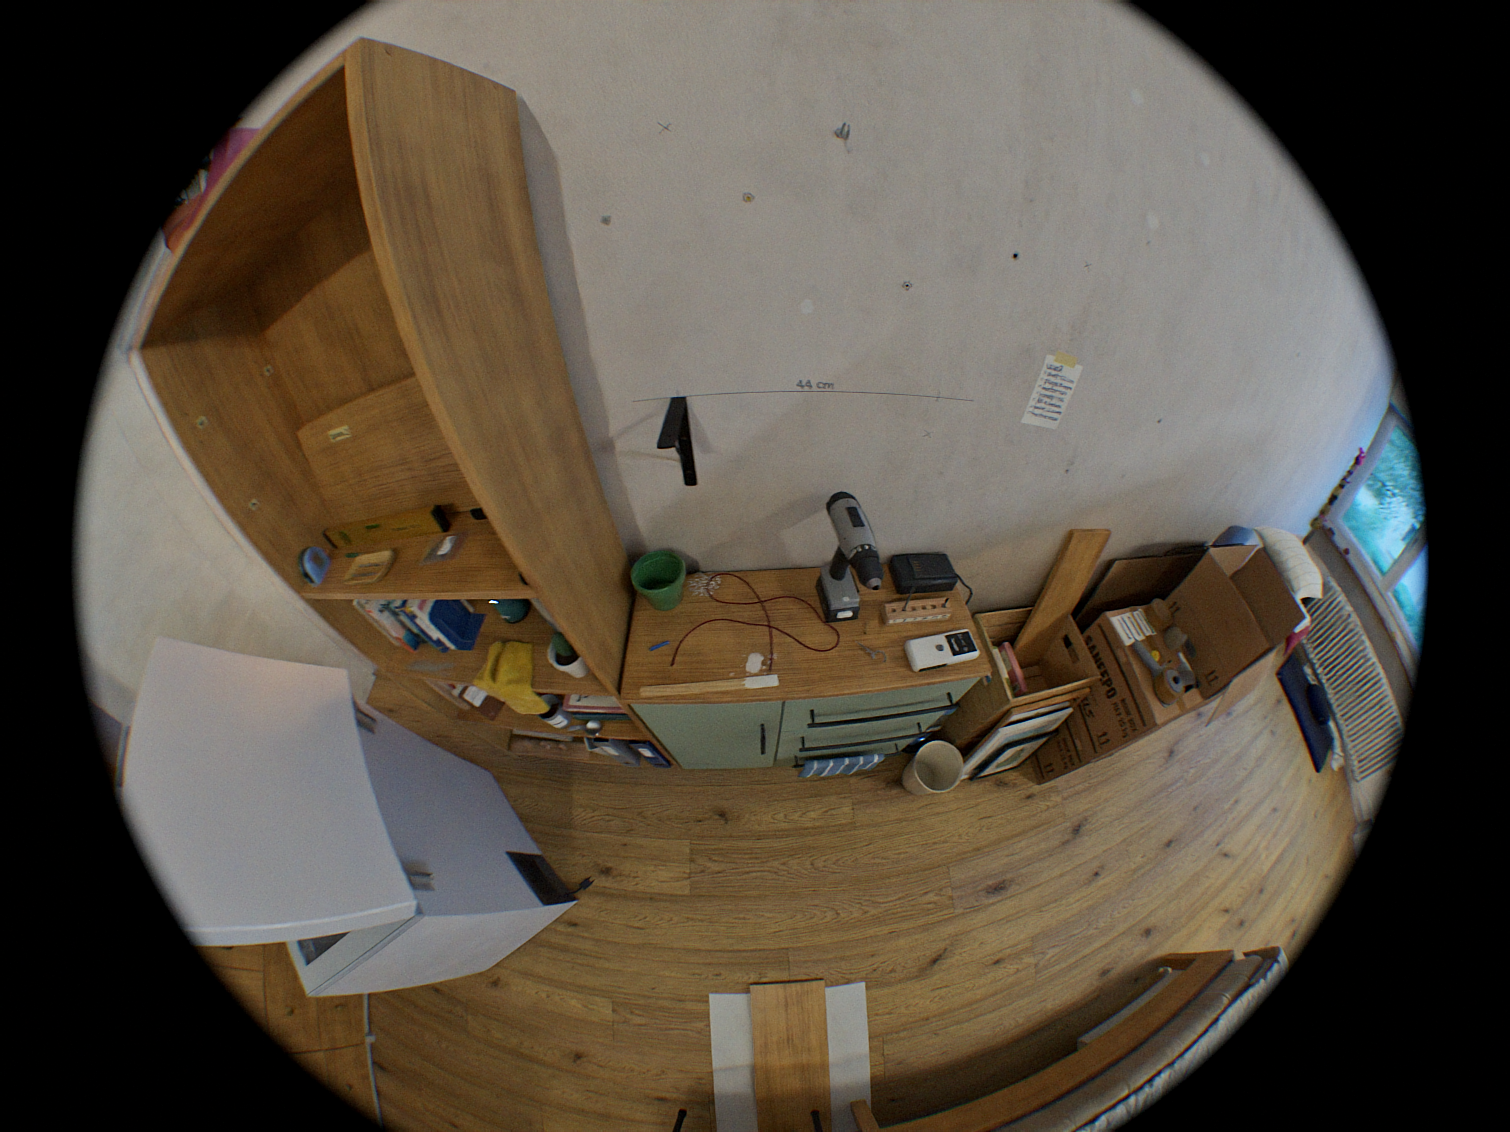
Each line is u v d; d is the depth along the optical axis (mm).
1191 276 292
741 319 489
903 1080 409
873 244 401
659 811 1159
